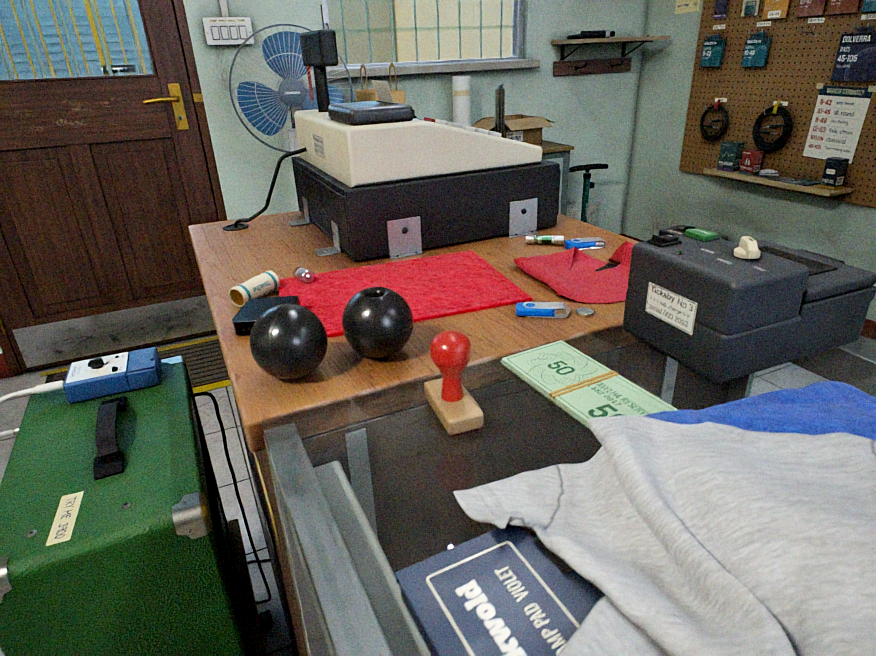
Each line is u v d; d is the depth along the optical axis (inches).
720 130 106.90
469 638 10.10
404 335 20.00
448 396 16.84
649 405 17.12
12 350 92.97
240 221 37.50
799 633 9.64
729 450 12.90
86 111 85.27
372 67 98.75
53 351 95.59
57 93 83.06
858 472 11.82
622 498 12.92
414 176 30.35
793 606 9.86
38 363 95.32
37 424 31.66
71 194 88.80
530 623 10.32
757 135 100.24
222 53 89.69
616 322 22.88
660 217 127.16
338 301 25.49
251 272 29.80
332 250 32.36
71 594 24.01
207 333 105.39
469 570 11.42
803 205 97.84
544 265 27.57
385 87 29.93
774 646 8.94
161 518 24.84
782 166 98.80
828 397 16.67
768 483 11.39
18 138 83.12
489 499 13.96
